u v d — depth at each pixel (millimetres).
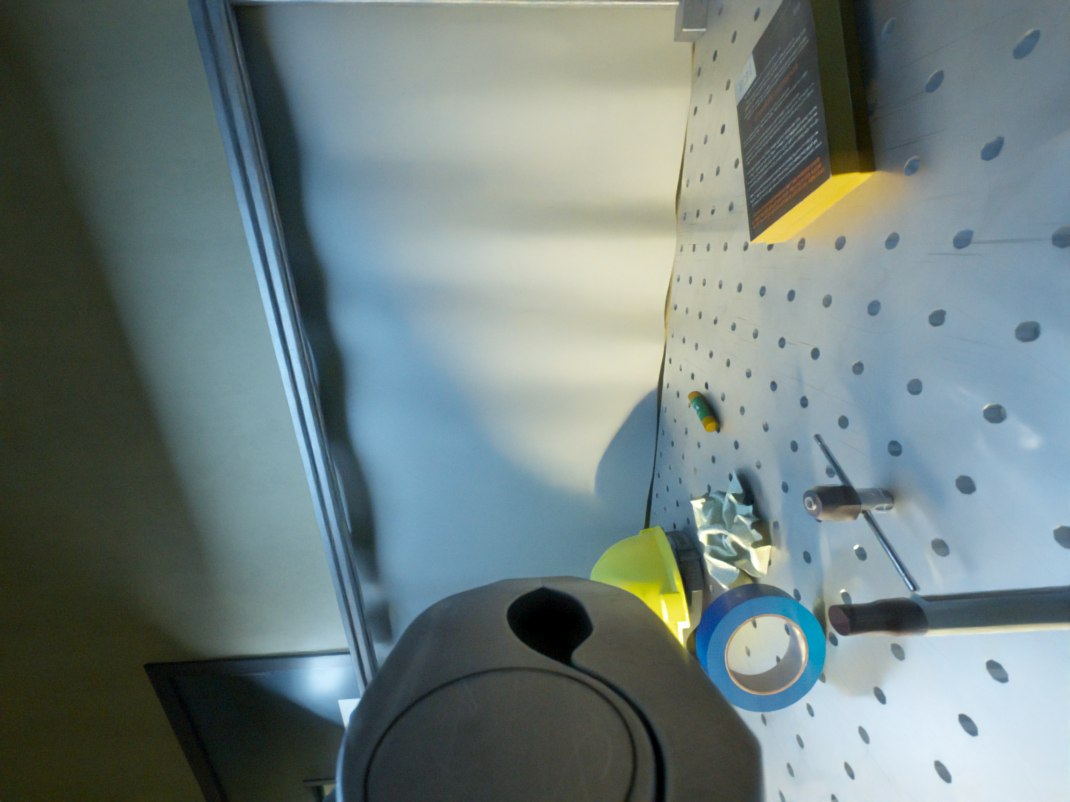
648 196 713
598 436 855
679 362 724
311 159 665
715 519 541
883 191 313
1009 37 231
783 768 463
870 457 333
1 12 656
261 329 840
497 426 833
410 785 51
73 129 712
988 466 249
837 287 361
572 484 908
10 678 1109
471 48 614
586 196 705
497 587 132
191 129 721
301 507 982
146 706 1169
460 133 661
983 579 253
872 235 324
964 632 190
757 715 513
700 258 628
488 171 684
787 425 436
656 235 717
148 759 1241
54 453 905
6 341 822
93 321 818
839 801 380
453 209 693
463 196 690
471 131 659
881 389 321
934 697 287
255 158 613
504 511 937
